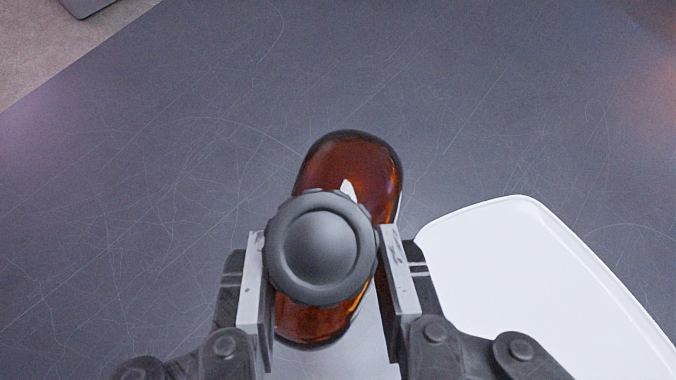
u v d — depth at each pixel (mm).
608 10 662
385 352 414
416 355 94
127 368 91
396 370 407
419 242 454
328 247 108
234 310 110
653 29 646
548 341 418
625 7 667
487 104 564
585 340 420
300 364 406
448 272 446
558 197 503
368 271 109
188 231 462
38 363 396
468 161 521
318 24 618
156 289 432
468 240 463
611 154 536
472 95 570
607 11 661
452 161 520
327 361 408
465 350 101
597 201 503
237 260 125
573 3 666
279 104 548
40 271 435
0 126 513
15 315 414
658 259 473
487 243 463
